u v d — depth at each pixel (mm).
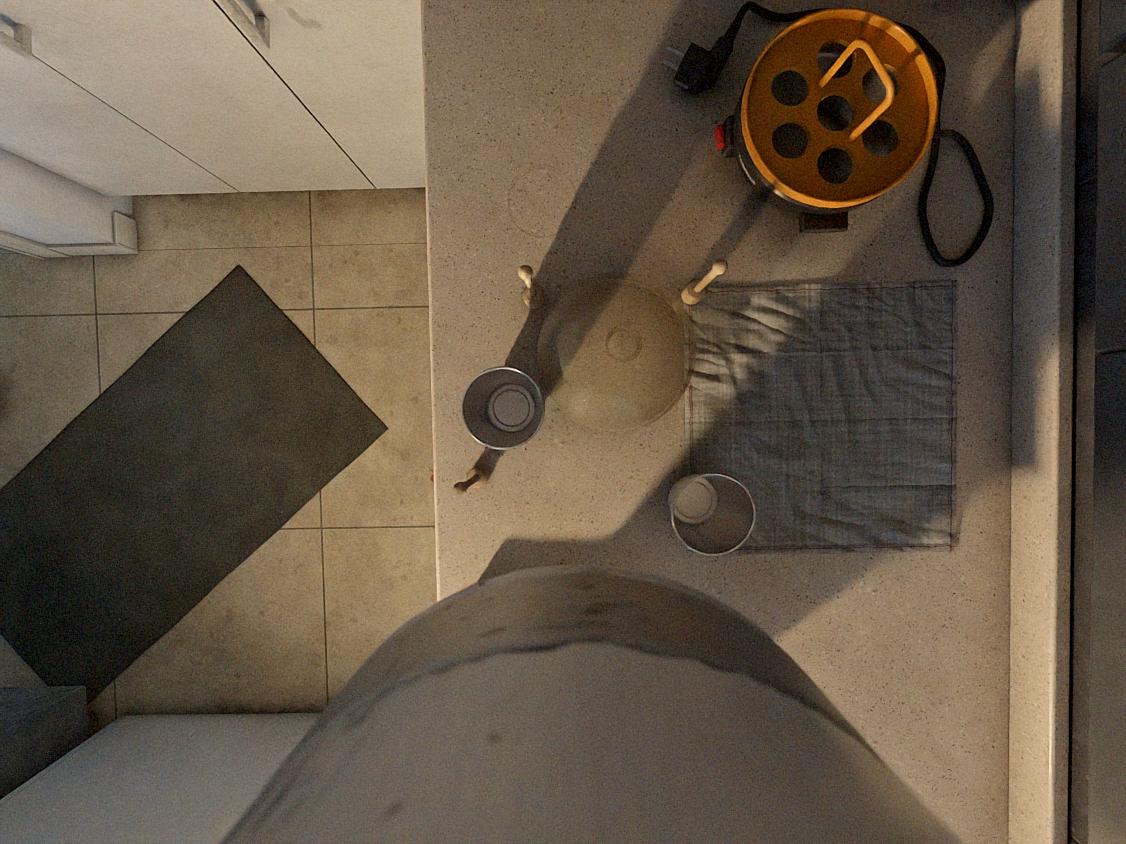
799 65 472
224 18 758
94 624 1486
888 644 553
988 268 539
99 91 921
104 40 797
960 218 537
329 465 1460
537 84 539
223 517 1470
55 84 899
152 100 951
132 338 1461
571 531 554
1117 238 144
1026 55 516
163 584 1479
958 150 535
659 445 550
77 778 1233
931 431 544
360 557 1472
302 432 1458
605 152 541
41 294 1461
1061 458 495
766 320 543
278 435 1460
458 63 540
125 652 1487
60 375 1467
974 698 554
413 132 1078
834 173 499
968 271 539
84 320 1461
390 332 1449
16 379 1470
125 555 1478
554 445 552
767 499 549
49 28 770
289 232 1444
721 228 541
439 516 556
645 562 554
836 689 556
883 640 553
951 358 541
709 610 64
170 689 1493
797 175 475
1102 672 151
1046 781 510
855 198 475
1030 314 518
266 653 1485
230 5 682
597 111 539
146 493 1471
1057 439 495
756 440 547
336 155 1168
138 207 1448
